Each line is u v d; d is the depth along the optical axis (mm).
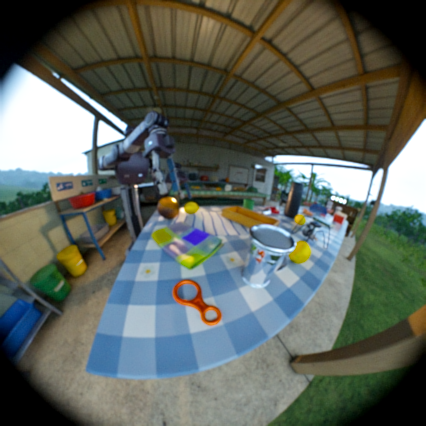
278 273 218
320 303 475
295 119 1273
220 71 567
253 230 212
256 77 606
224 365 221
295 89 560
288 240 166
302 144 2243
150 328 86
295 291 157
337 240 344
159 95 1001
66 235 487
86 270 563
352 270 643
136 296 132
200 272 227
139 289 149
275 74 452
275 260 148
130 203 788
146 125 214
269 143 3371
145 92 820
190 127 2740
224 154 3881
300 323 387
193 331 98
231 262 266
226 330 102
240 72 567
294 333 331
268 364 187
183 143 3209
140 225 935
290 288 168
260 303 147
